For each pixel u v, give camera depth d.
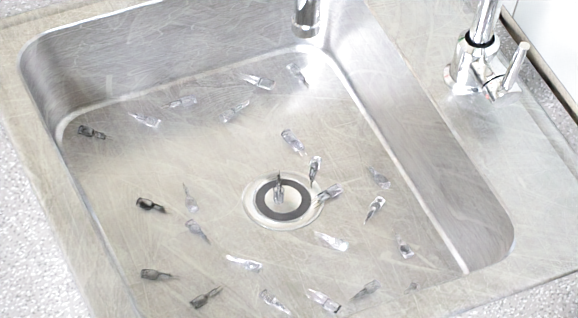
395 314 1.276
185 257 1.492
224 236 1.507
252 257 1.494
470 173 1.389
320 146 1.575
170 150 1.567
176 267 1.485
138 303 1.460
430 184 1.502
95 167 1.553
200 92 1.613
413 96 1.454
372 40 1.503
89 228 1.319
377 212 1.529
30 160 1.358
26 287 1.285
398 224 1.521
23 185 1.346
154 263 1.487
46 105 1.534
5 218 1.325
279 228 1.513
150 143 1.572
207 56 1.602
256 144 1.575
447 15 1.472
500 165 1.369
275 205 1.527
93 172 1.549
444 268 1.492
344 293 1.472
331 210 1.529
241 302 1.464
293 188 1.540
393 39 1.453
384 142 1.578
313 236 1.510
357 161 1.565
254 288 1.473
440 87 1.420
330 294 1.471
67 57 1.500
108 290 1.283
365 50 1.534
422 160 1.498
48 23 1.454
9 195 1.340
